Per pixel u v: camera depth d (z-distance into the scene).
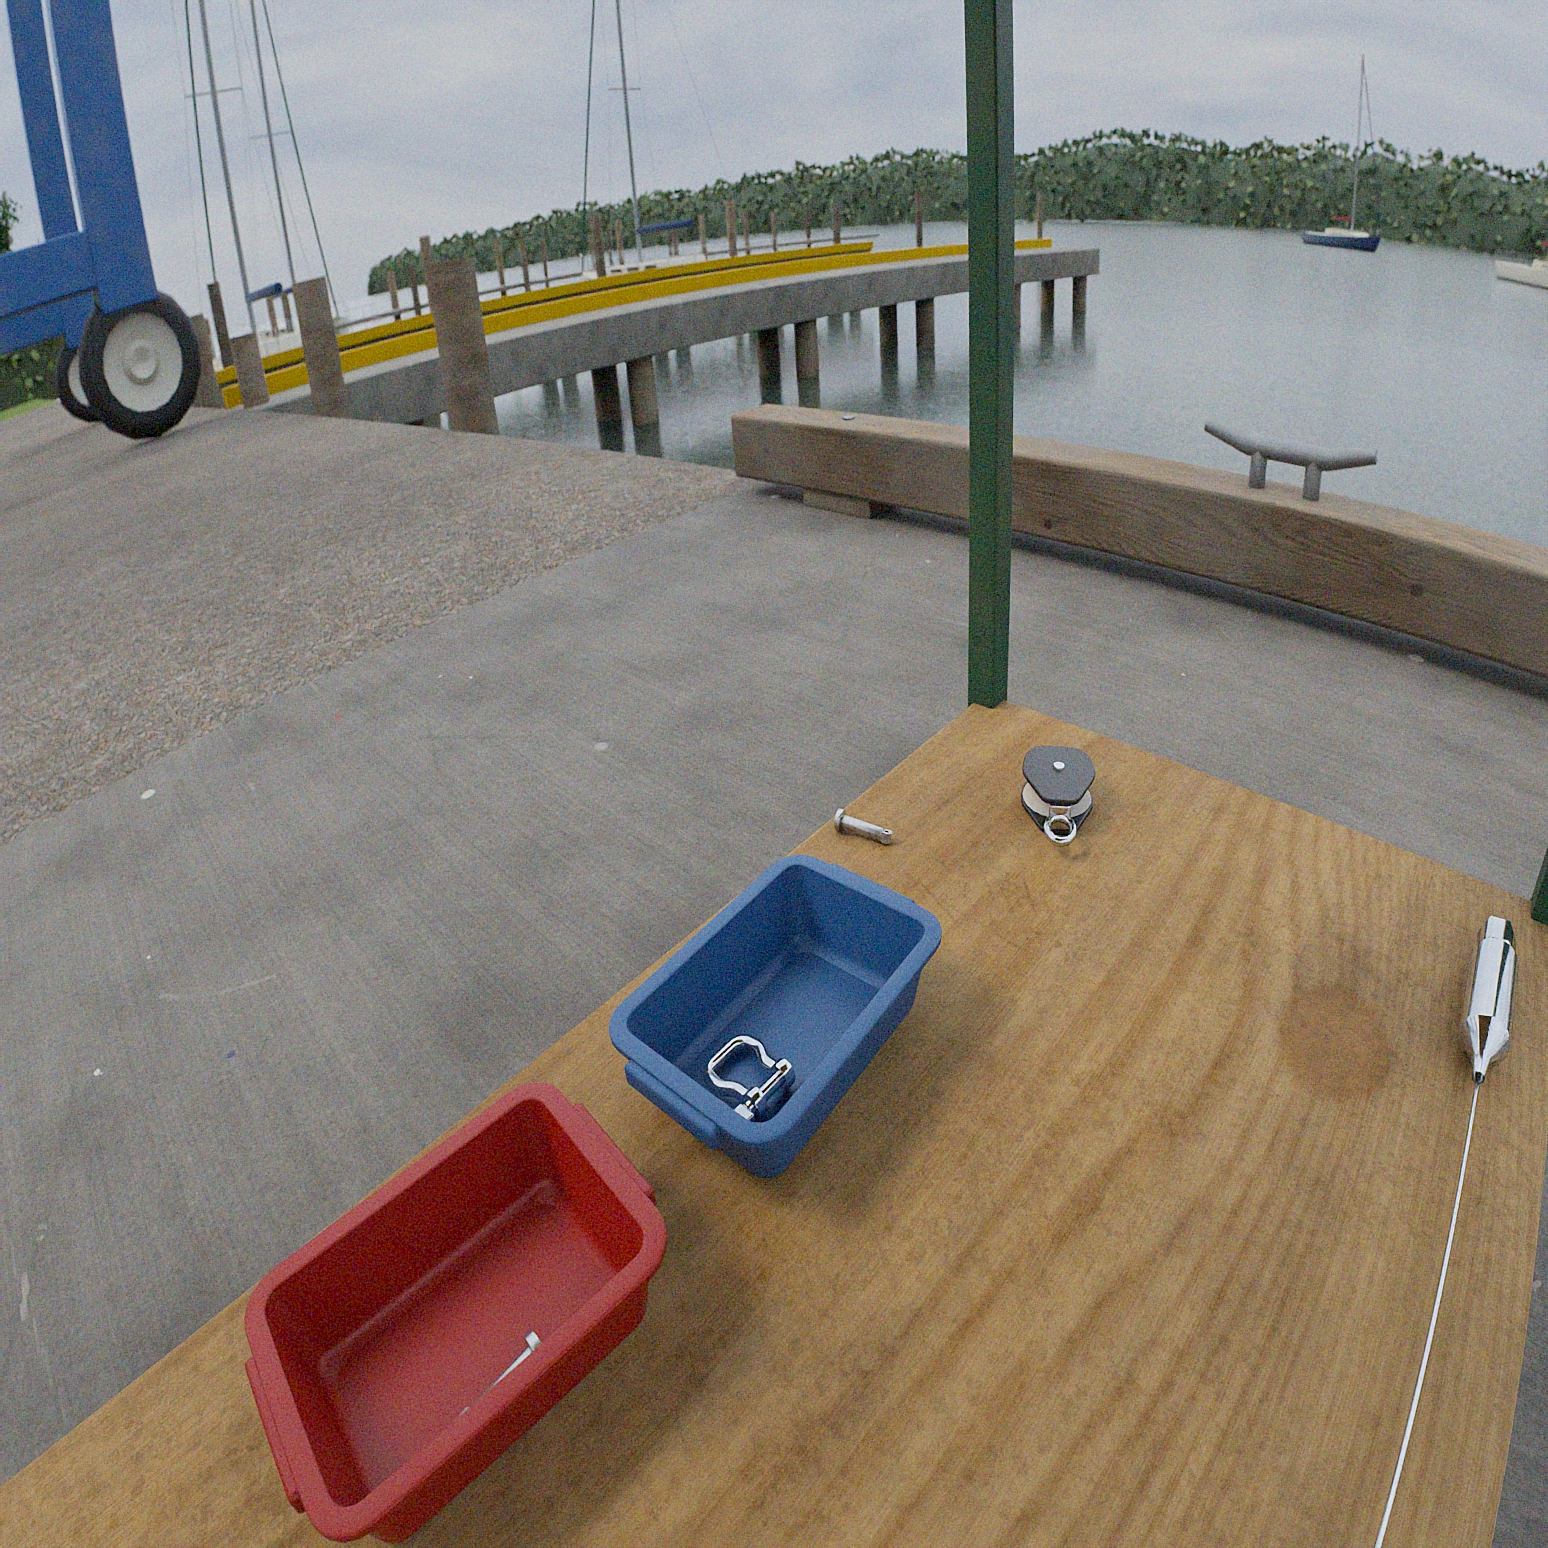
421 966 0.970
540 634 1.752
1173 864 0.649
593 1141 0.422
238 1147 0.764
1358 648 1.467
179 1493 0.319
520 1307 0.403
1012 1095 0.494
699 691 1.483
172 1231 0.684
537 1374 0.328
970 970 0.578
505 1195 0.443
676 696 1.475
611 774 1.286
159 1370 0.366
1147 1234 0.416
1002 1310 0.393
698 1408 0.366
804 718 1.380
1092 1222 0.425
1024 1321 0.388
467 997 0.927
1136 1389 0.356
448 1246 0.421
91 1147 0.754
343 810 1.259
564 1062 0.535
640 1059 0.464
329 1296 0.375
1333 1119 0.454
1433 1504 0.292
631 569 2.028
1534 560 1.240
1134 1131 0.466
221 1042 0.878
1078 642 1.541
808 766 1.264
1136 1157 0.452
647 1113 0.501
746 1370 0.379
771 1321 0.398
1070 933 0.598
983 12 0.618
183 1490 0.321
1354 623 1.554
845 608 1.733
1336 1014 0.514
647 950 0.974
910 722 1.347
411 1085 0.828
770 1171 0.451
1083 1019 0.535
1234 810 0.698
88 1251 0.659
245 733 1.510
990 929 0.608
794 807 1.183
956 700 1.394
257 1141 0.770
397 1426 0.353
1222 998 0.537
